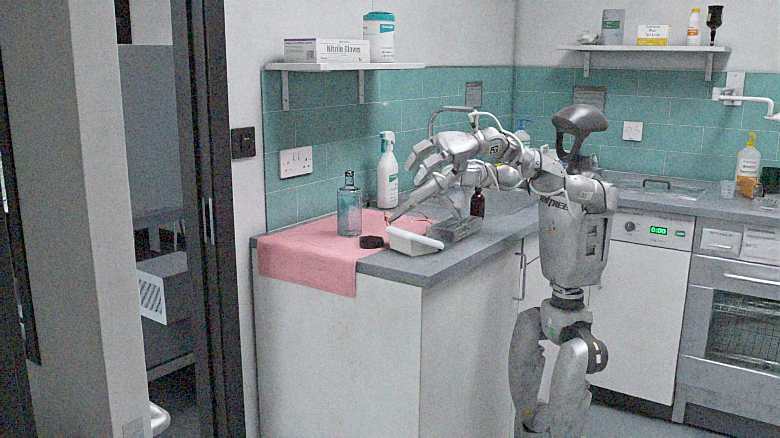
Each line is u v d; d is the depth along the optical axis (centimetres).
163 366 263.5
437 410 177.6
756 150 263.6
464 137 144.4
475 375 195.6
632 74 296.9
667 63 288.2
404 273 162.9
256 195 192.4
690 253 242.0
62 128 57.8
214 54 170.6
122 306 62.2
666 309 251.1
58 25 55.0
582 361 170.1
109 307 61.1
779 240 224.1
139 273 304.8
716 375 245.0
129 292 62.6
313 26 202.3
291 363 192.3
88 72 56.0
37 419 73.9
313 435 193.2
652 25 274.3
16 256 68.0
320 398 188.3
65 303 63.9
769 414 240.5
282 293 188.6
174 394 284.6
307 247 181.2
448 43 272.1
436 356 172.4
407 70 248.2
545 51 318.4
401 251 177.2
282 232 197.5
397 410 172.6
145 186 242.8
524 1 319.3
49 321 66.9
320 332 183.0
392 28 209.3
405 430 172.4
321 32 205.7
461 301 180.2
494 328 202.4
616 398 277.1
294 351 190.6
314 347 185.5
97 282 59.7
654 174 300.2
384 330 169.7
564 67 313.8
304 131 204.8
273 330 193.9
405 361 167.8
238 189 186.1
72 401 67.4
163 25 473.0
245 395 200.6
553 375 176.8
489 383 205.6
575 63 311.3
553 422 177.5
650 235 249.1
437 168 141.7
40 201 63.0
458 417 189.8
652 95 293.8
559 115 168.8
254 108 186.8
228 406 194.1
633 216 251.4
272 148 194.2
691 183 282.7
